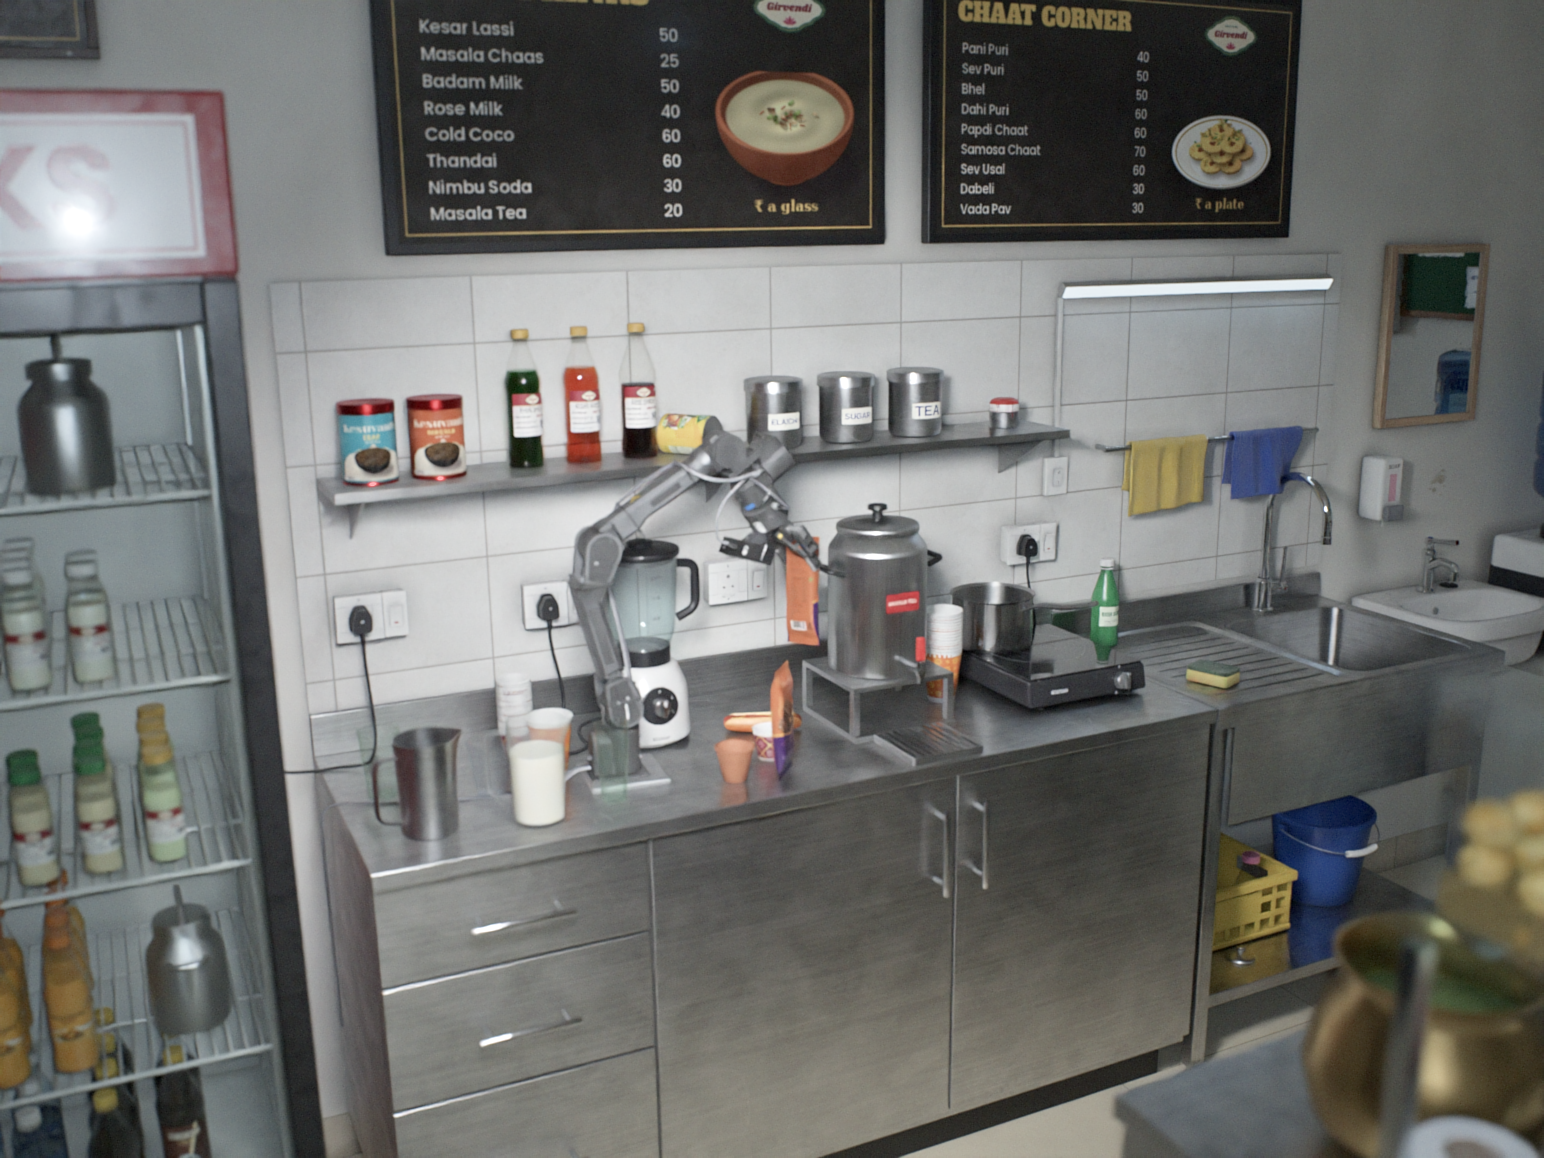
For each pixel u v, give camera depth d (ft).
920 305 9.960
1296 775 9.897
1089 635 11.112
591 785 8.190
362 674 8.813
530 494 9.038
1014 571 10.776
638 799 8.070
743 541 8.373
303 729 8.758
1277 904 11.013
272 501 8.403
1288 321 11.436
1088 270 10.503
